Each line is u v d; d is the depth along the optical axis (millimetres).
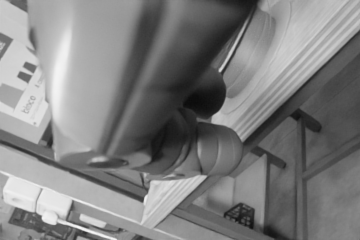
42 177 841
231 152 82
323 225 1262
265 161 1565
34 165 841
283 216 1523
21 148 944
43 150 970
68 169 1008
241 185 1697
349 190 1201
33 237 3073
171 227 993
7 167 804
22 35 870
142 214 956
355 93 1354
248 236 1004
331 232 1211
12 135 937
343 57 445
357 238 1094
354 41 424
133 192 1081
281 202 1577
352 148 1081
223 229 973
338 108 1423
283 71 422
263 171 1533
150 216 864
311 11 400
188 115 74
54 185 850
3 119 946
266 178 1535
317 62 404
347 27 361
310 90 500
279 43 450
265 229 1410
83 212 926
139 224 944
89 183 903
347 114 1355
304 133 1394
